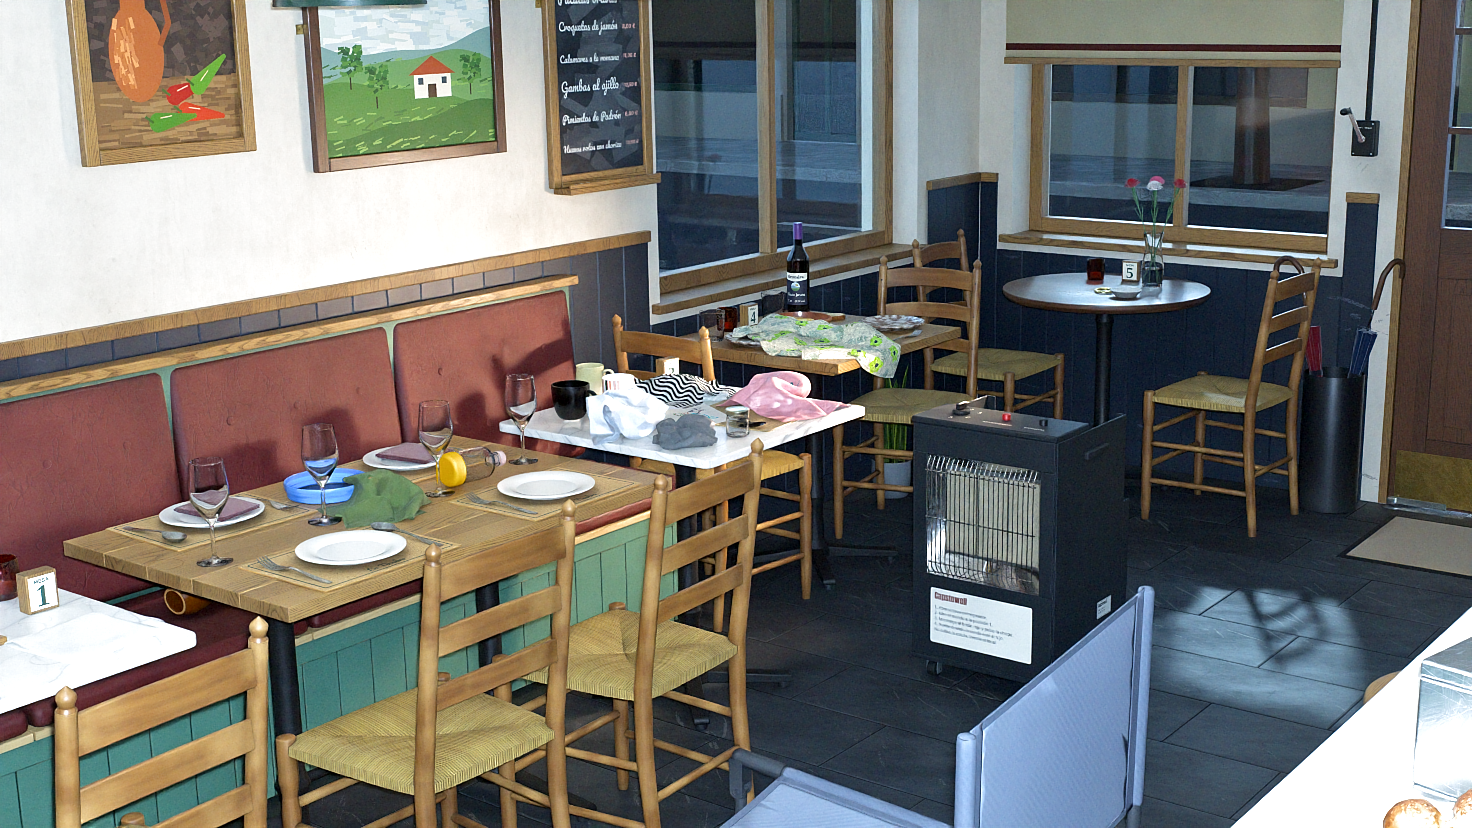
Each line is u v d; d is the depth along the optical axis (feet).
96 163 13.131
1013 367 21.492
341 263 15.157
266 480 14.463
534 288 16.624
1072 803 9.596
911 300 22.319
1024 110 23.024
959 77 22.609
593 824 13.189
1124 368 22.521
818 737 14.650
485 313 16.328
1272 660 16.141
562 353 17.115
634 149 17.851
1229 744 14.382
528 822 13.239
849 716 15.061
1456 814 4.713
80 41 12.907
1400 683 6.058
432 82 15.644
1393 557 18.878
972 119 22.988
